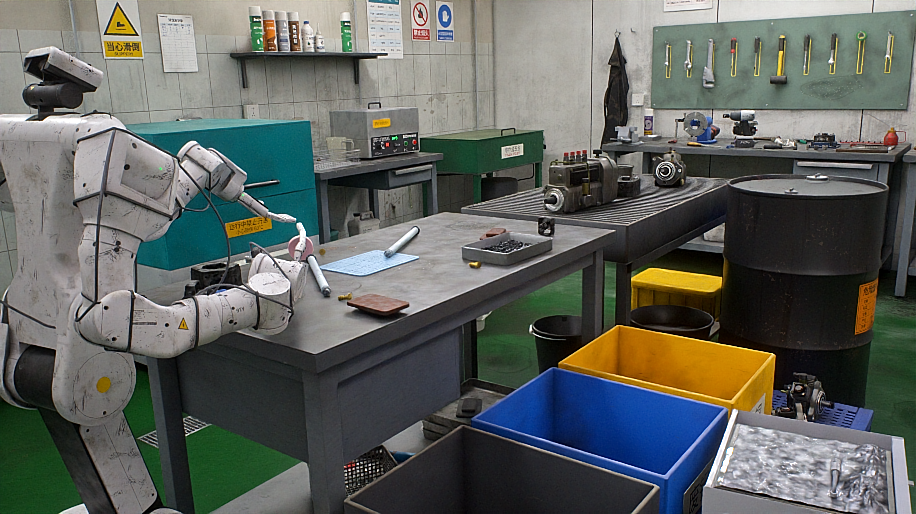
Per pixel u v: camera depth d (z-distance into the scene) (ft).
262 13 13.978
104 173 3.741
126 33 12.532
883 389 10.338
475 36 20.194
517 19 20.464
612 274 16.565
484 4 20.511
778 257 9.148
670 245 9.230
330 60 16.264
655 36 18.232
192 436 9.550
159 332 4.005
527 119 20.938
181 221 10.540
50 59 4.310
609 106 19.106
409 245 7.464
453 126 20.056
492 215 9.185
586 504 5.257
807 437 5.594
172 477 6.207
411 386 5.798
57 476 8.666
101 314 3.817
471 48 20.279
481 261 6.723
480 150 17.442
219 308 4.338
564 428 6.975
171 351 4.046
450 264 6.668
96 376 4.550
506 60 20.943
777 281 9.215
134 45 12.668
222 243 11.136
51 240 4.420
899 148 14.628
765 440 5.562
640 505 4.688
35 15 11.379
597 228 8.012
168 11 13.106
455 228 8.227
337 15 16.269
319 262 6.879
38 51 4.440
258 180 11.526
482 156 17.537
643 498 4.967
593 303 7.951
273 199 11.805
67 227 4.483
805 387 8.532
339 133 15.569
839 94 16.112
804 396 8.454
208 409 5.967
